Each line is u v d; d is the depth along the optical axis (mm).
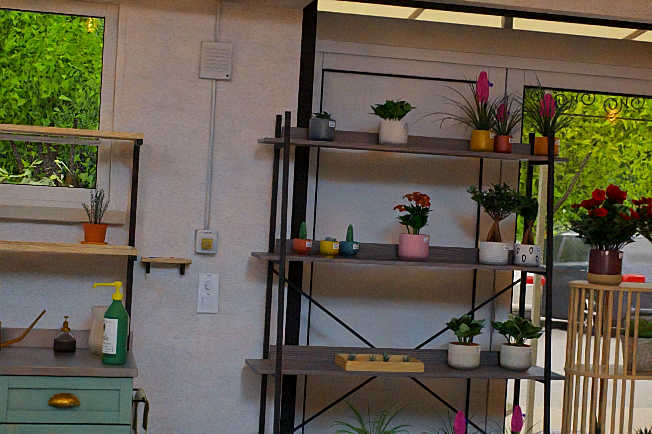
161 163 4237
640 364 4317
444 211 4726
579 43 4807
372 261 4135
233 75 4286
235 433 4329
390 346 4692
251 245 4321
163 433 4269
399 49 4633
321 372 4061
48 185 4210
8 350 3999
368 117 4642
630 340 4321
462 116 4731
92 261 4192
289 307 4372
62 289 4171
